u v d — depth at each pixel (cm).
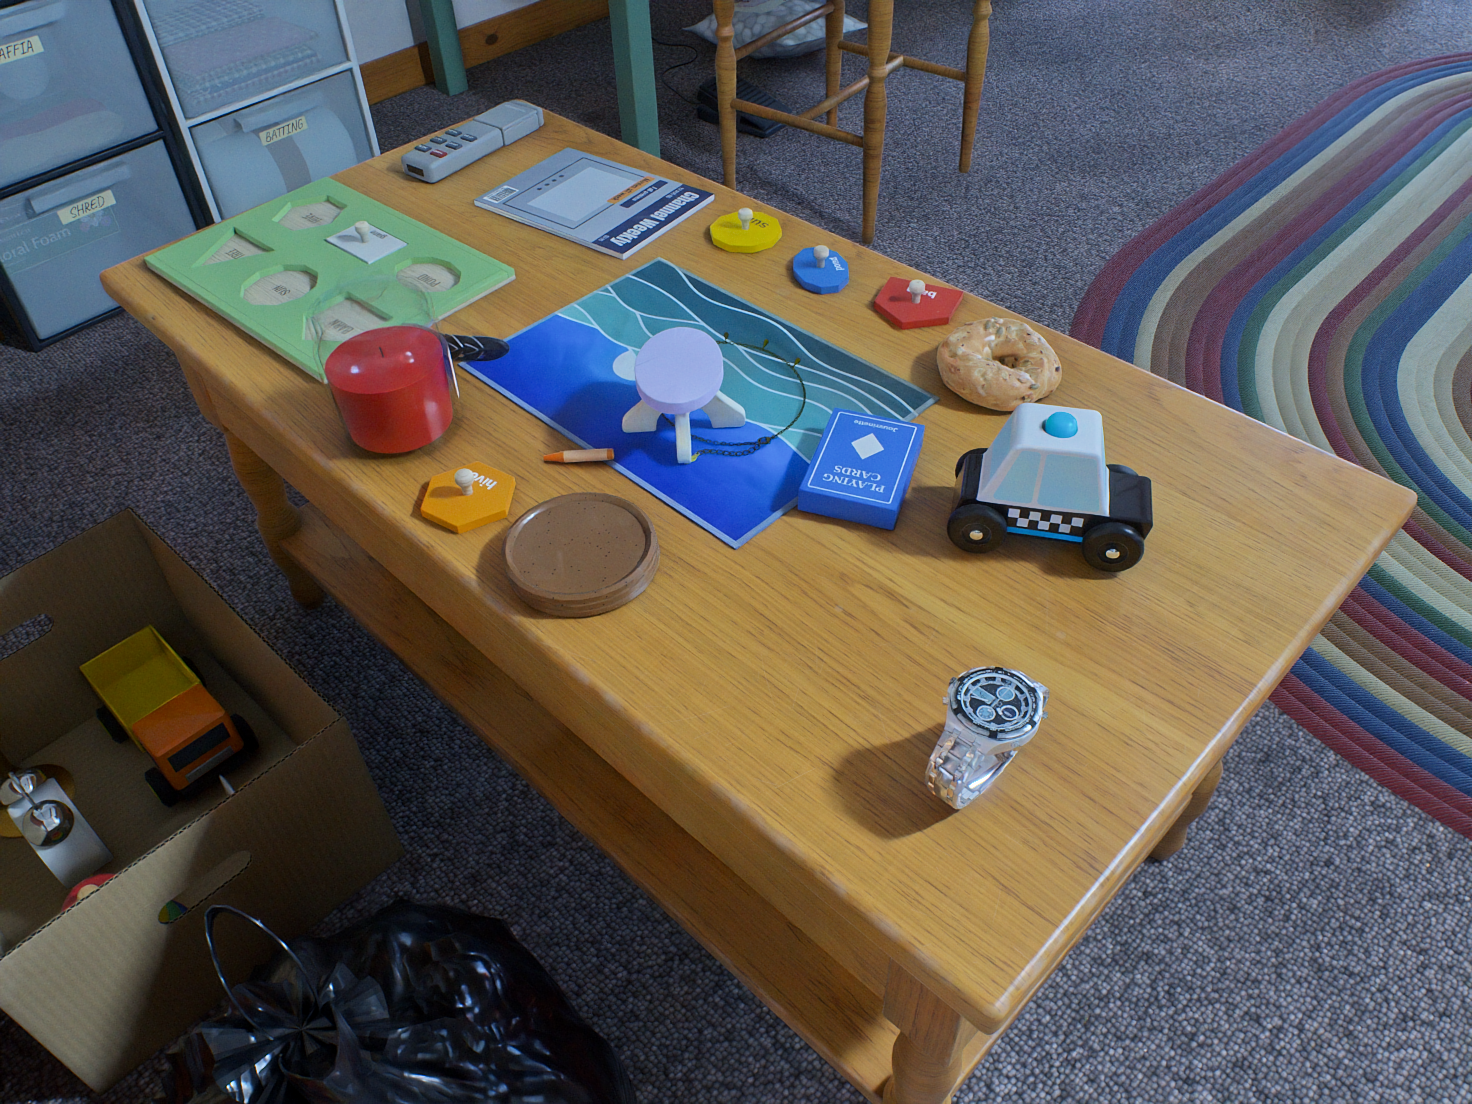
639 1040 96.6
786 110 221.8
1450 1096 90.4
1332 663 122.7
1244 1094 91.3
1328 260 181.0
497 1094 73.1
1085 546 70.7
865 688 66.1
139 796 115.5
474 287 97.2
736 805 60.9
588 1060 80.2
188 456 155.8
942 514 76.3
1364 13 259.2
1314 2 264.8
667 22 266.8
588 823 97.9
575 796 99.9
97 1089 93.4
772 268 99.6
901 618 69.8
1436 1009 95.5
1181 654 67.0
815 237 103.2
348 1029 62.6
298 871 99.5
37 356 175.2
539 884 107.5
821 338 91.4
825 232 103.8
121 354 174.6
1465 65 235.8
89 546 113.6
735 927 90.6
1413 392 155.9
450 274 100.1
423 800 114.6
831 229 193.8
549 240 104.6
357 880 106.4
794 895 69.6
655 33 262.0
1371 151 208.3
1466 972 97.7
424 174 113.1
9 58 153.8
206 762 111.8
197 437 158.8
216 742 111.6
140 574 119.5
